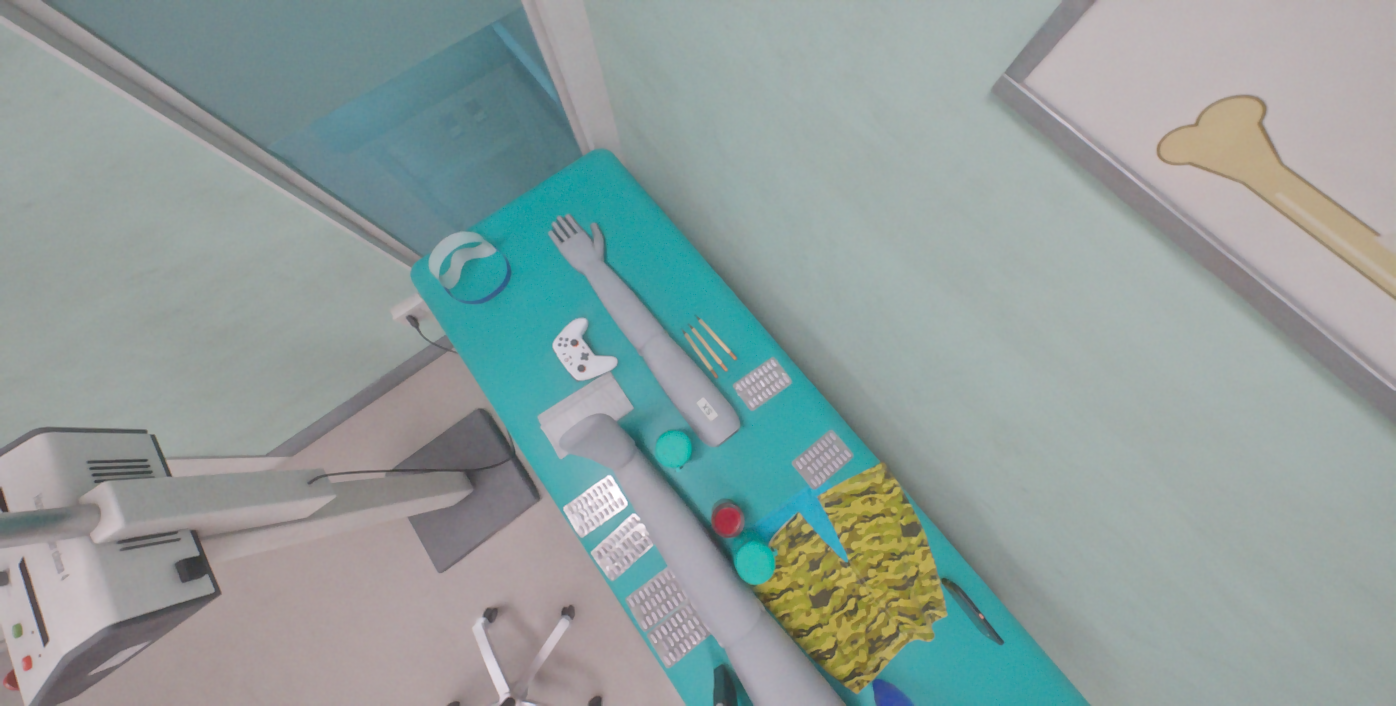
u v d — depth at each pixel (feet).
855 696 2.398
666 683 4.381
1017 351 1.686
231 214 2.633
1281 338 0.990
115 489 1.753
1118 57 0.908
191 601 1.824
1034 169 1.205
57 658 1.566
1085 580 2.317
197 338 3.137
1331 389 0.974
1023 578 2.946
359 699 4.379
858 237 2.069
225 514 2.085
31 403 2.769
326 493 2.644
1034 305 1.487
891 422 3.133
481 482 4.709
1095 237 1.185
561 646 4.481
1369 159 0.730
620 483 2.536
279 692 4.405
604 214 3.237
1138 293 1.184
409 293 4.151
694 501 2.683
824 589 2.526
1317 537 1.198
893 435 3.255
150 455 2.054
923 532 2.617
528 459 2.812
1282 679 1.622
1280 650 1.545
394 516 3.653
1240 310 1.020
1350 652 1.331
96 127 1.991
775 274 3.184
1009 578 3.143
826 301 2.775
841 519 2.634
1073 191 1.158
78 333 2.621
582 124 3.971
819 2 1.437
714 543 2.425
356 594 4.637
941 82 1.267
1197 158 0.905
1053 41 0.966
